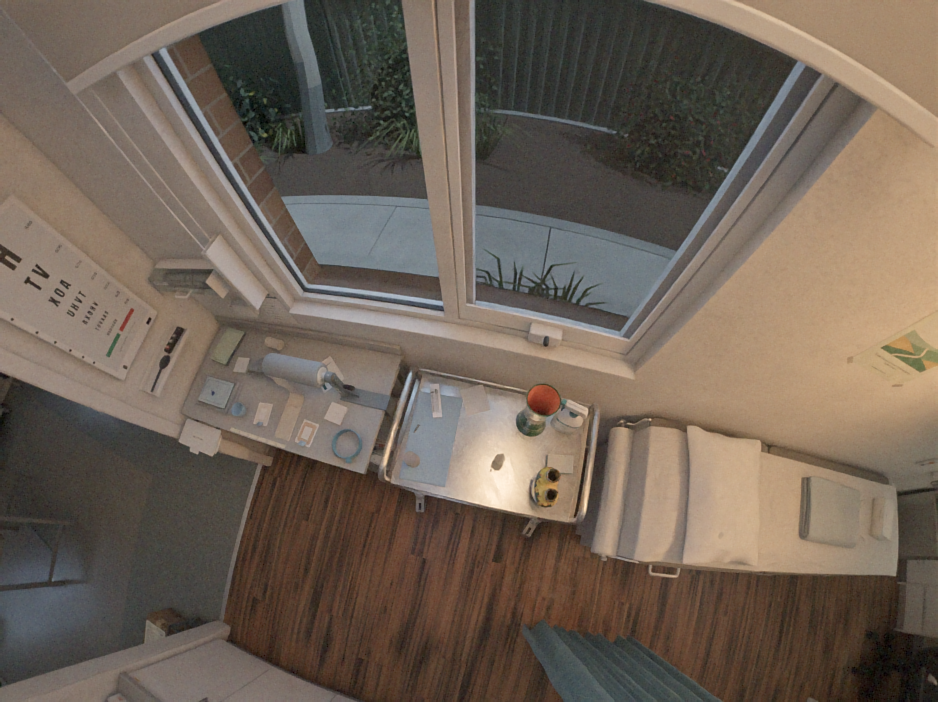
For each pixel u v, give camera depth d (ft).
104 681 2.235
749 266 1.597
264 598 5.600
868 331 1.533
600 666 3.376
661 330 2.690
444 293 2.998
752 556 3.079
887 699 3.857
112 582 5.344
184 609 5.352
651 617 5.514
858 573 3.126
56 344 1.846
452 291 2.943
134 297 2.680
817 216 1.084
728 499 3.190
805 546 3.253
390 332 3.711
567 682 3.166
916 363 1.486
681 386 3.264
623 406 4.169
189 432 3.865
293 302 3.605
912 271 0.974
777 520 3.436
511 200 1.887
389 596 5.731
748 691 4.705
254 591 5.636
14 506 5.207
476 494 3.663
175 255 2.749
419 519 6.229
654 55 0.850
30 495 5.879
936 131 0.367
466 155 1.627
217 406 3.842
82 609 4.947
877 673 3.992
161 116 1.230
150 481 6.312
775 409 3.071
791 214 1.160
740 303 1.908
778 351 2.195
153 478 6.341
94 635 4.752
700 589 5.643
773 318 1.898
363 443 3.781
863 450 3.204
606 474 4.236
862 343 1.659
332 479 6.462
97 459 6.435
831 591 5.291
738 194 1.327
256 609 5.508
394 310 3.471
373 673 5.195
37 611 4.646
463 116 1.385
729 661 5.028
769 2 0.369
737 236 1.556
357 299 3.487
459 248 2.402
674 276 2.173
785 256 1.407
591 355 3.354
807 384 2.429
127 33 0.546
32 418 6.831
